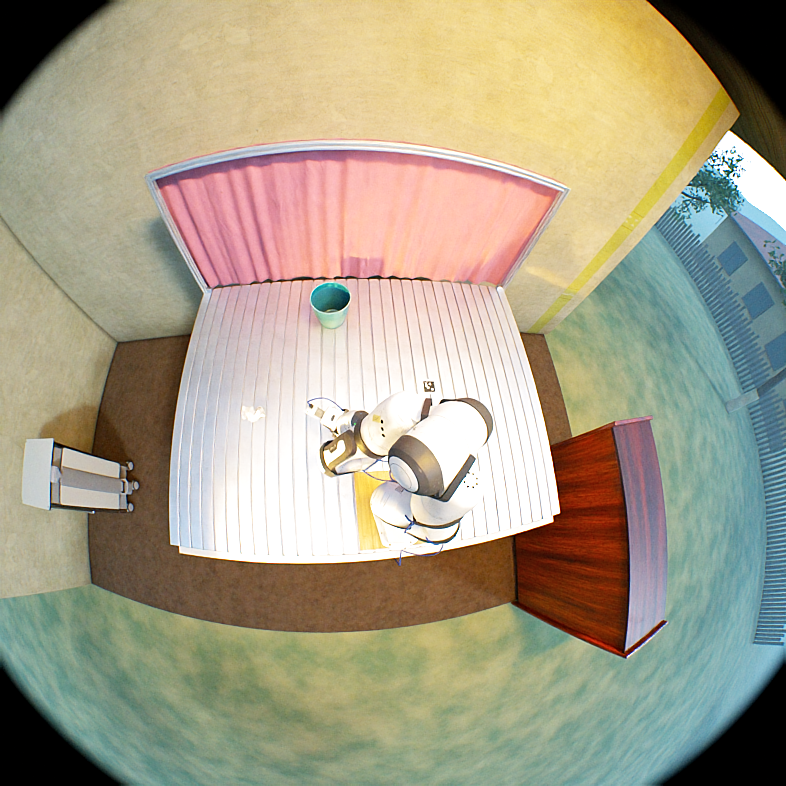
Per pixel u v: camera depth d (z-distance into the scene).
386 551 0.950
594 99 0.574
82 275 1.108
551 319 2.375
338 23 0.395
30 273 0.734
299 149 0.692
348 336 1.270
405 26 0.424
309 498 0.997
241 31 0.331
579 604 1.011
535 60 0.489
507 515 1.053
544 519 1.063
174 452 0.953
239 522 0.914
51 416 1.084
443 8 0.339
